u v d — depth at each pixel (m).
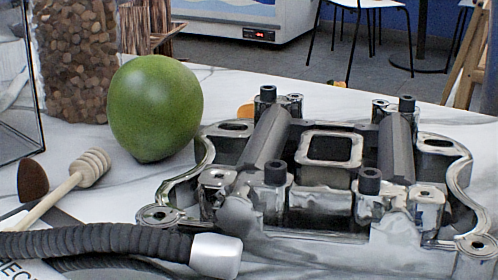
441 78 3.395
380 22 3.974
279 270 0.297
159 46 3.463
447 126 0.463
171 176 0.393
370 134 0.375
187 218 0.307
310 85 0.555
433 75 3.445
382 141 0.348
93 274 0.277
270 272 0.296
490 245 0.276
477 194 0.362
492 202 0.352
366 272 0.292
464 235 0.285
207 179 0.303
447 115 0.485
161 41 3.126
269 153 0.332
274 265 0.302
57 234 0.278
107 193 0.372
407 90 3.194
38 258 0.285
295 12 3.898
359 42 4.122
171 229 0.302
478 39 1.852
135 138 0.383
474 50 1.872
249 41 4.151
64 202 0.362
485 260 0.265
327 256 0.292
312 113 0.491
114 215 0.348
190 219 0.307
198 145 0.397
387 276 0.290
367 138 0.376
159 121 0.377
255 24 3.837
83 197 0.368
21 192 0.356
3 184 0.384
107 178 0.391
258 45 4.049
